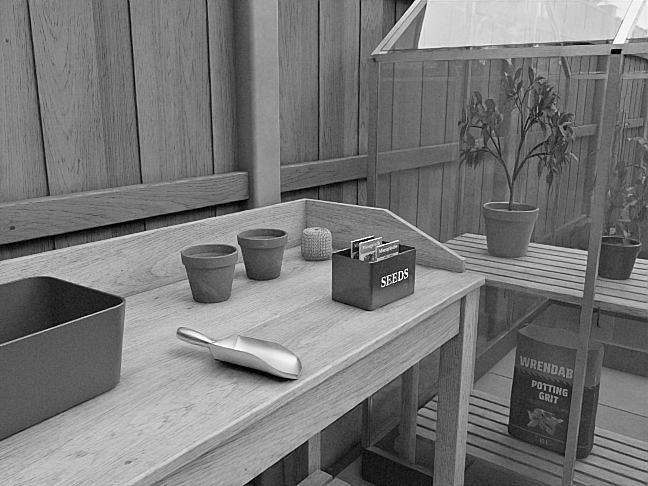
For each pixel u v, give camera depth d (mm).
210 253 1203
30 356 689
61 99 1131
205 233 1318
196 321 1053
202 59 1392
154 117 1303
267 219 1474
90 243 1105
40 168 1124
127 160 1272
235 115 1494
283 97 1625
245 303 1145
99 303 839
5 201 1082
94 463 646
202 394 796
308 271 1355
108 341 779
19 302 888
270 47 1472
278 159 1557
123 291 1169
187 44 1351
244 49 1440
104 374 786
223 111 1460
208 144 1445
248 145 1493
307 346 950
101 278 1125
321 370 868
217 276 1124
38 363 700
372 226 1470
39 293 906
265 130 1502
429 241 1382
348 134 1903
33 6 1065
